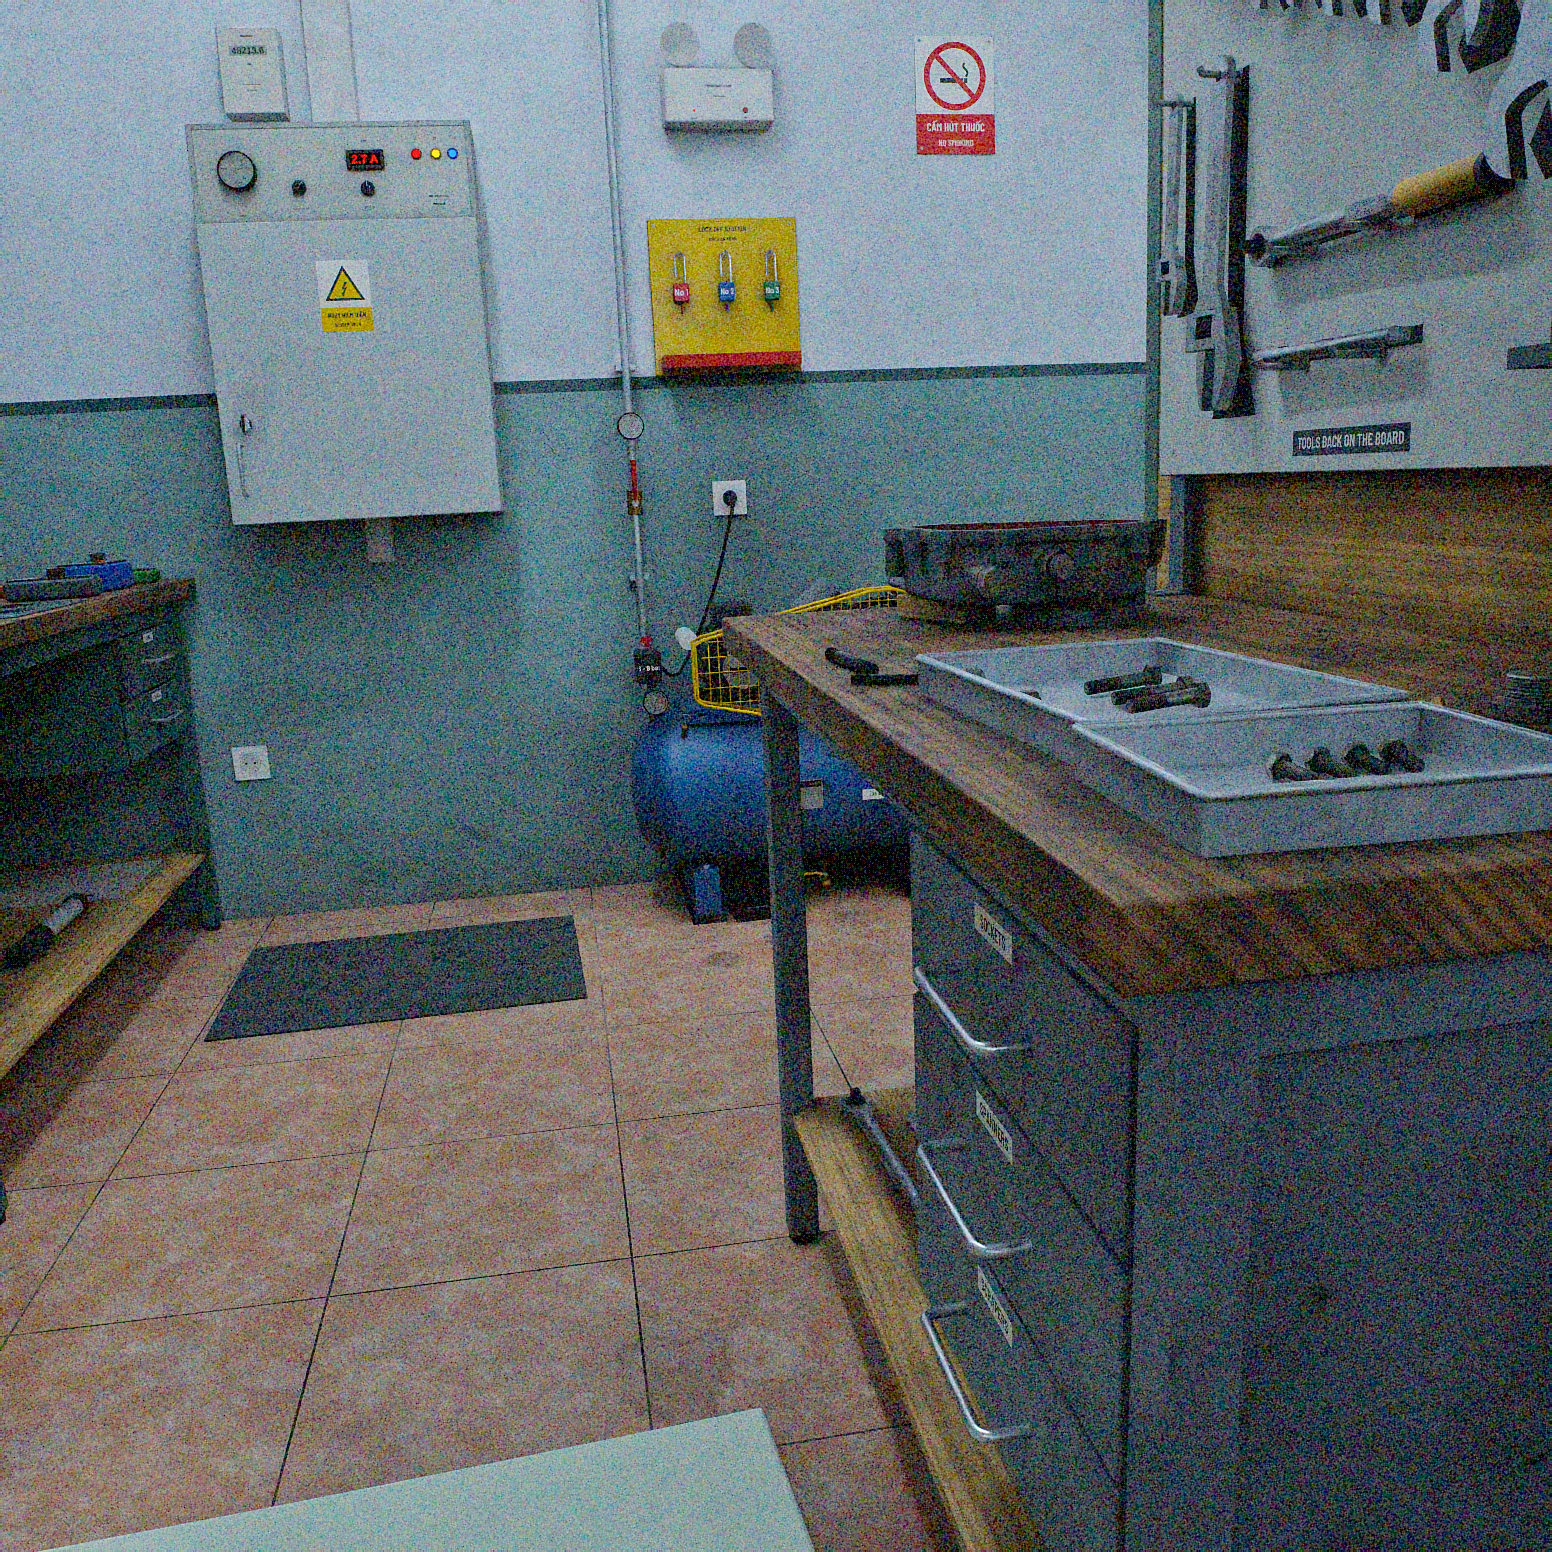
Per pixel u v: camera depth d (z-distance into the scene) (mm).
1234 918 510
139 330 2982
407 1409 1492
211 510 3093
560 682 3323
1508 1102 641
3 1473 1406
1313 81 1289
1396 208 1135
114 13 2834
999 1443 876
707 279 3161
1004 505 3420
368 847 3330
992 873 652
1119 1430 663
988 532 1339
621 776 3403
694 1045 2447
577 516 3242
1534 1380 684
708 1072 2331
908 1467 1371
